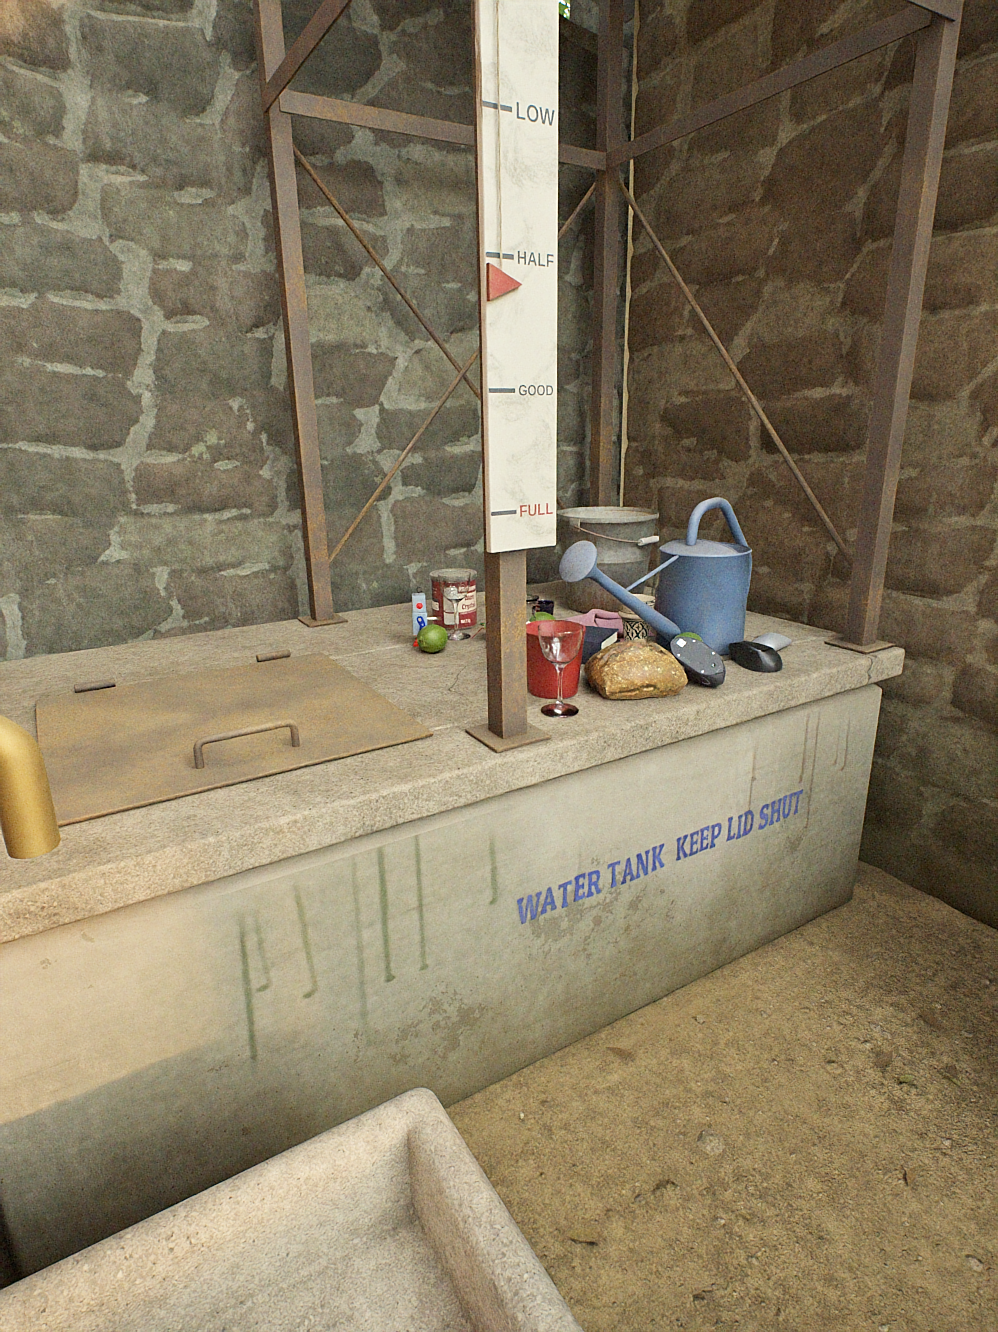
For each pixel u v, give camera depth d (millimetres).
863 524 1545
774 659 1463
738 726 1424
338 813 995
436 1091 1242
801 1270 1019
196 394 1766
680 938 1478
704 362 2094
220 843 922
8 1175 910
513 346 984
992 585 1547
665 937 1452
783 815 1549
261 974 1019
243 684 1439
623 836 1320
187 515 1825
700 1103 1271
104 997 916
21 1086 891
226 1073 1029
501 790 1127
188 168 1641
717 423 2078
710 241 1989
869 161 1613
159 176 1622
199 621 1908
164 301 1684
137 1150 990
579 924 1318
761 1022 1440
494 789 1120
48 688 1465
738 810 1471
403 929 1123
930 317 1568
